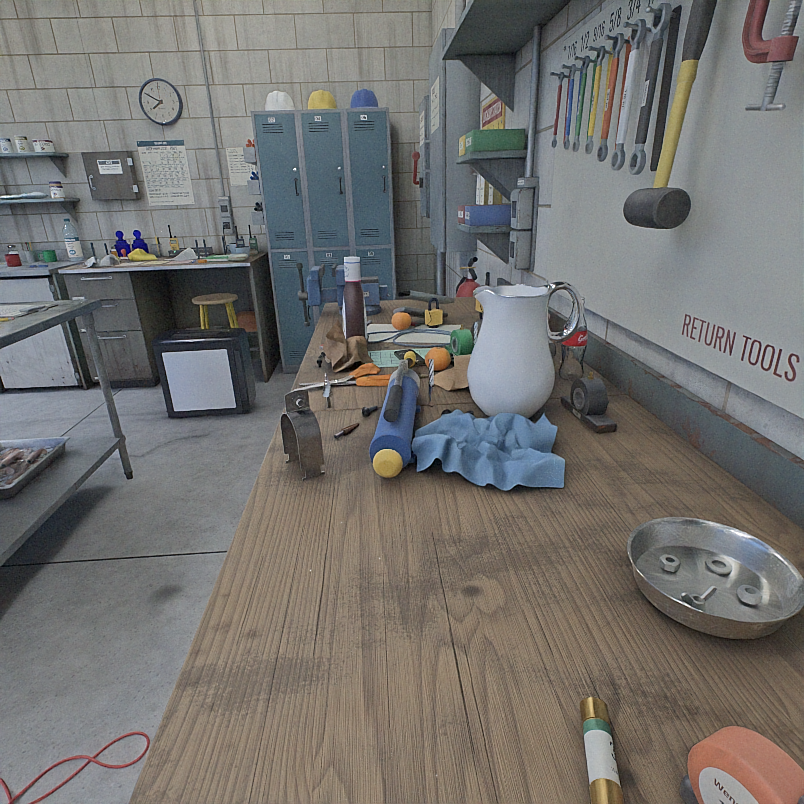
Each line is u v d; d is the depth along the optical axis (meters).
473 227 1.654
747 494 0.673
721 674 0.427
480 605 0.507
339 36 3.556
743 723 0.388
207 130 3.717
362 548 0.595
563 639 0.465
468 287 2.207
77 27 3.445
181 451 2.790
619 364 1.032
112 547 2.026
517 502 0.673
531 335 0.852
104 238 3.944
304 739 0.387
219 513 2.223
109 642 1.586
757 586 0.503
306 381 1.145
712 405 0.774
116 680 1.458
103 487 2.460
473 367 0.904
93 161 3.669
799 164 0.587
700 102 0.754
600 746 0.355
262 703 0.416
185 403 3.179
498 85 1.704
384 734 0.389
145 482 2.491
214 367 3.112
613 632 0.471
